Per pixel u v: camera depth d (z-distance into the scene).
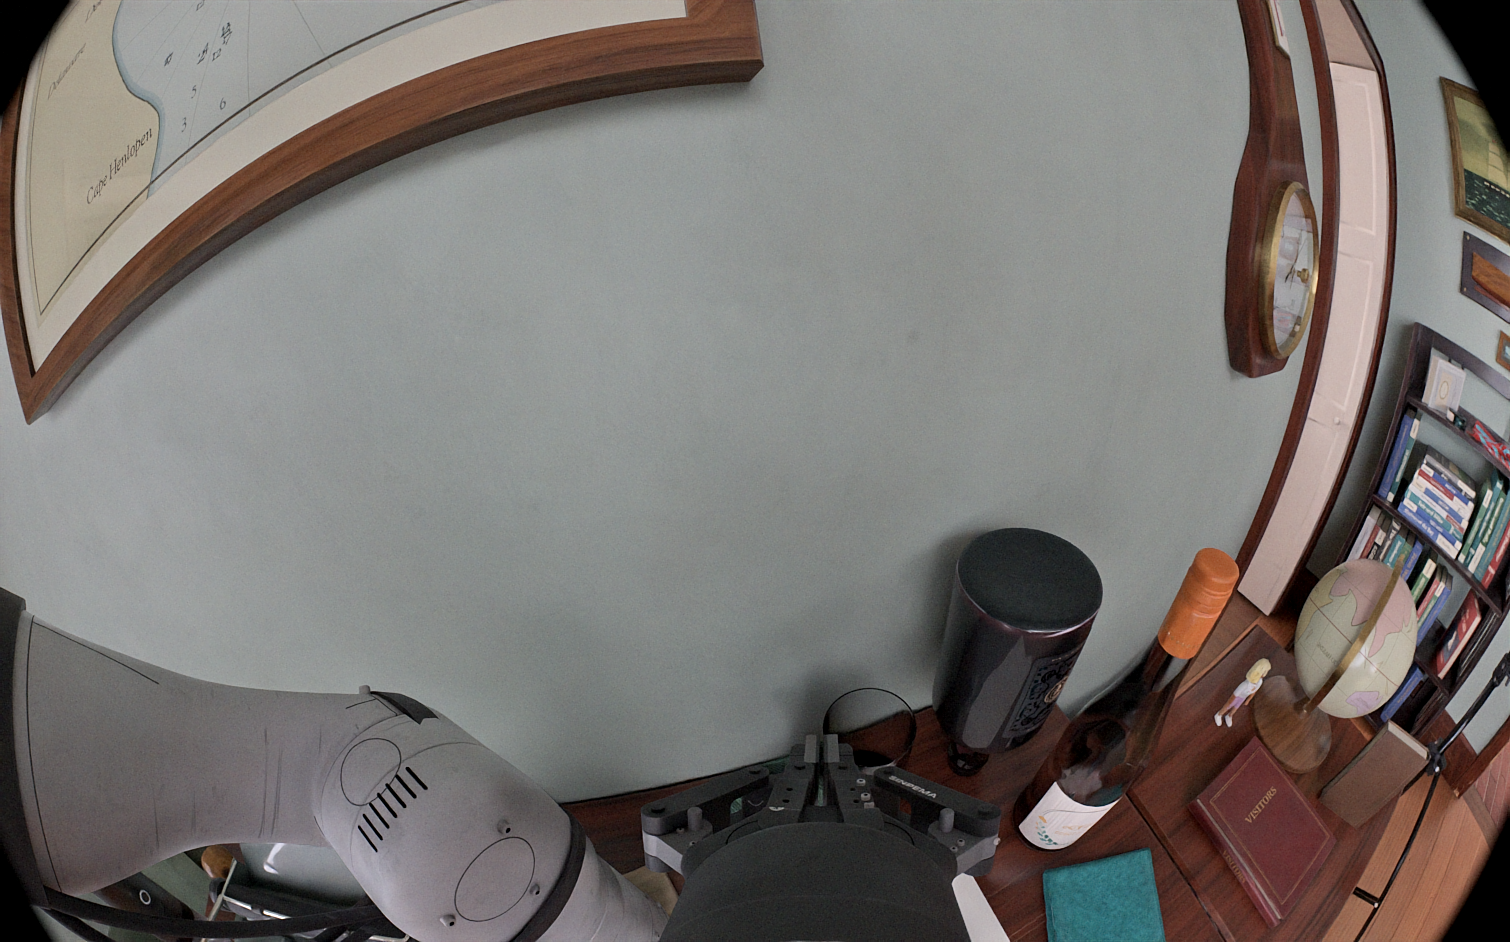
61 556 0.147
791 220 0.234
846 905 0.068
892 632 0.413
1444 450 0.401
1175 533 0.502
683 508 0.301
